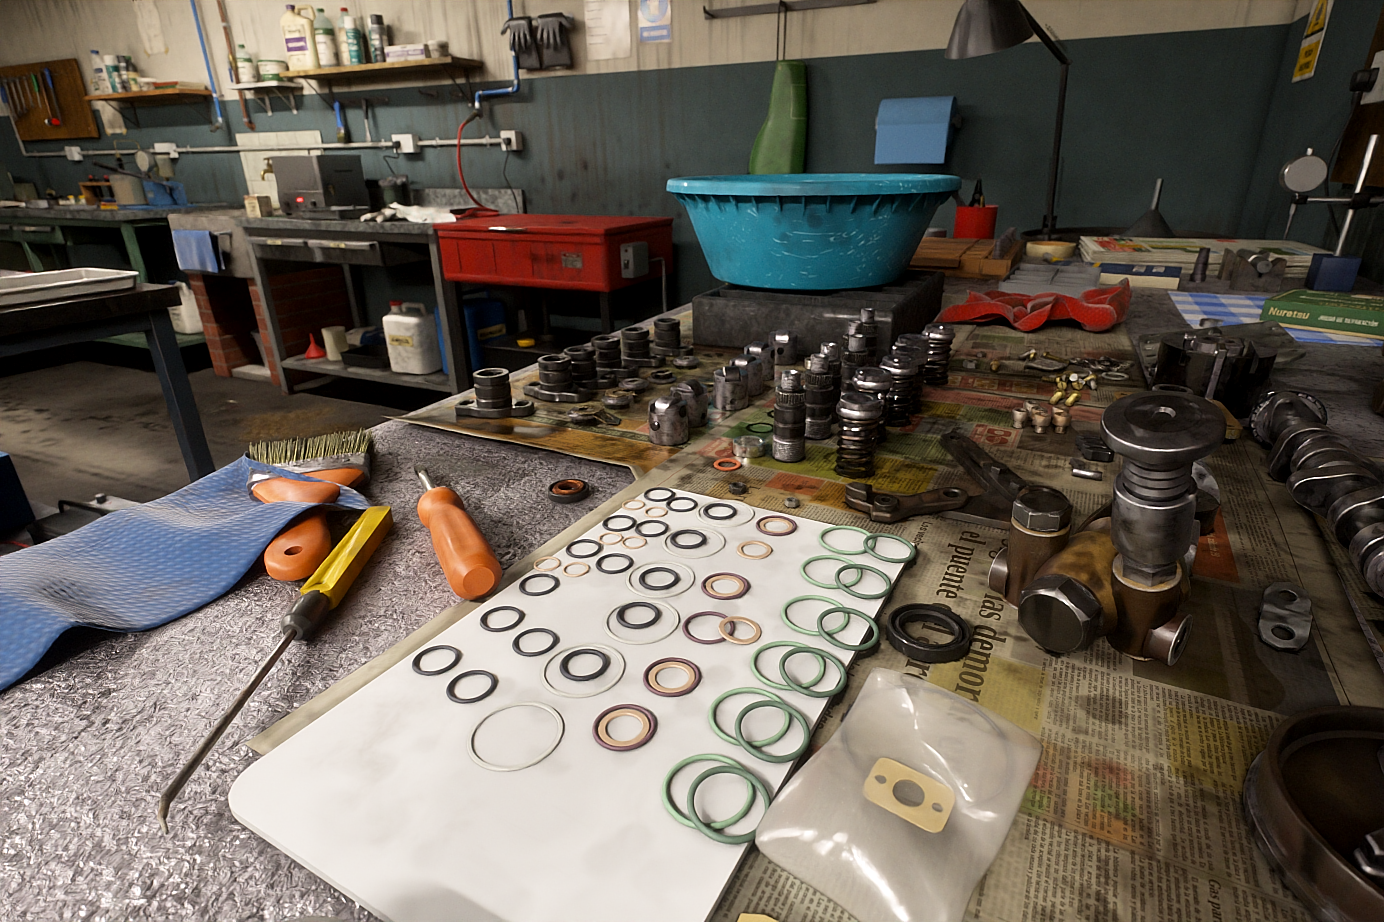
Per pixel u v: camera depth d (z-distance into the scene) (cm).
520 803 24.9
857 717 29.0
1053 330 92.2
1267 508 45.4
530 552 41.9
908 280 99.3
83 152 470.2
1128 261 138.0
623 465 53.7
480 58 325.0
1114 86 231.5
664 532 42.6
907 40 251.5
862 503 45.5
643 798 25.0
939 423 60.7
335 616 36.2
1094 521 36.5
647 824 24.0
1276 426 51.4
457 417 63.8
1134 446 25.6
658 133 301.9
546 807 24.7
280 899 22.3
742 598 36.3
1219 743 27.4
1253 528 43.1
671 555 40.3
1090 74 233.1
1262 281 115.9
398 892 21.9
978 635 33.9
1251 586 37.4
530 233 271.4
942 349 70.1
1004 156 251.4
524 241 273.8
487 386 62.8
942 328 68.6
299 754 27.1
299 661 33.0
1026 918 21.3
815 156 278.3
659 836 23.6
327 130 378.1
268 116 392.4
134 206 395.2
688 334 92.9
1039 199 251.5
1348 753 25.6
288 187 350.9
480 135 339.3
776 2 265.0
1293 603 34.8
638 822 24.1
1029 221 255.1
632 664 31.6
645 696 29.7
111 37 423.4
